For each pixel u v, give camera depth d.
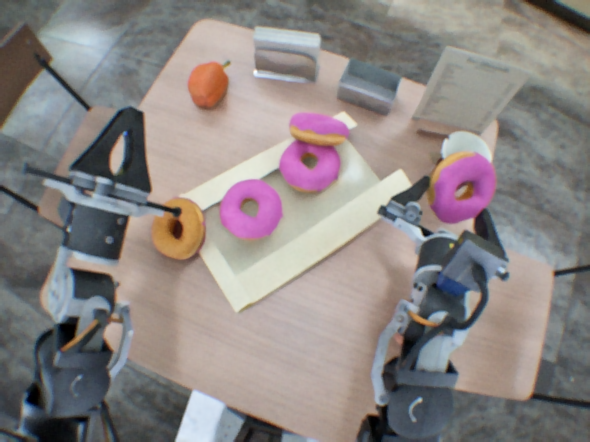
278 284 0.601
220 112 0.723
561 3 1.752
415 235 0.422
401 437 0.325
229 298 0.607
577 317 1.346
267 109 0.726
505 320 0.908
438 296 0.345
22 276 1.360
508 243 1.434
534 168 1.535
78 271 0.336
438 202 0.467
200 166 0.690
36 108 1.591
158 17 1.747
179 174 0.685
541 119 1.613
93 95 1.607
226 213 0.607
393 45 1.705
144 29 1.724
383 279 0.636
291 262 0.613
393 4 1.792
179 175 0.684
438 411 0.319
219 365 0.591
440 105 0.653
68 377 0.311
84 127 1.051
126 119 0.353
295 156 0.634
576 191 1.509
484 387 0.859
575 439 1.198
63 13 1.780
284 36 0.656
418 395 0.321
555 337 1.323
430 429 0.320
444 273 0.331
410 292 0.630
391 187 0.633
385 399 0.335
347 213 0.625
